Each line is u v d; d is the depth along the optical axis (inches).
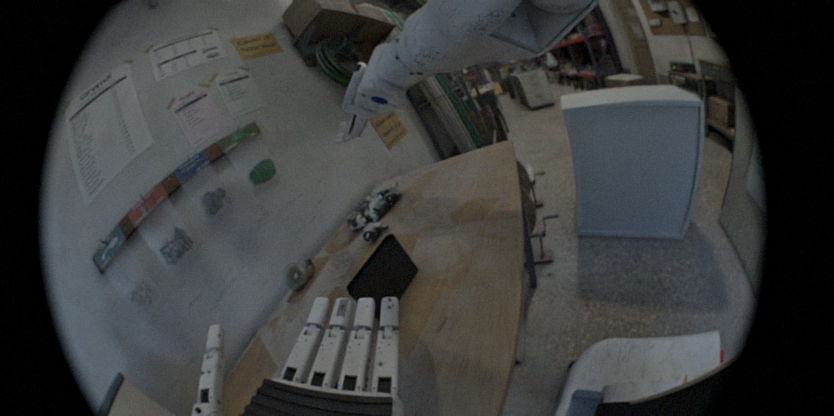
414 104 55.88
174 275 11.73
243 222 19.39
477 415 4.97
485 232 13.05
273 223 22.51
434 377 7.18
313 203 27.64
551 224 45.26
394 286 12.01
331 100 32.30
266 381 2.85
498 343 7.05
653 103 11.38
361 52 37.36
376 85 10.05
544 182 59.38
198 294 13.58
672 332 9.14
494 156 21.77
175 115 11.82
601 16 48.13
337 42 29.16
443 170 26.32
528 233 28.69
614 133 20.56
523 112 136.24
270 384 2.80
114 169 5.69
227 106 17.61
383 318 5.55
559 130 81.55
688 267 11.55
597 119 21.62
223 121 17.38
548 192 54.70
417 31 5.95
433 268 13.02
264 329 17.07
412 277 13.14
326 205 29.37
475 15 3.33
